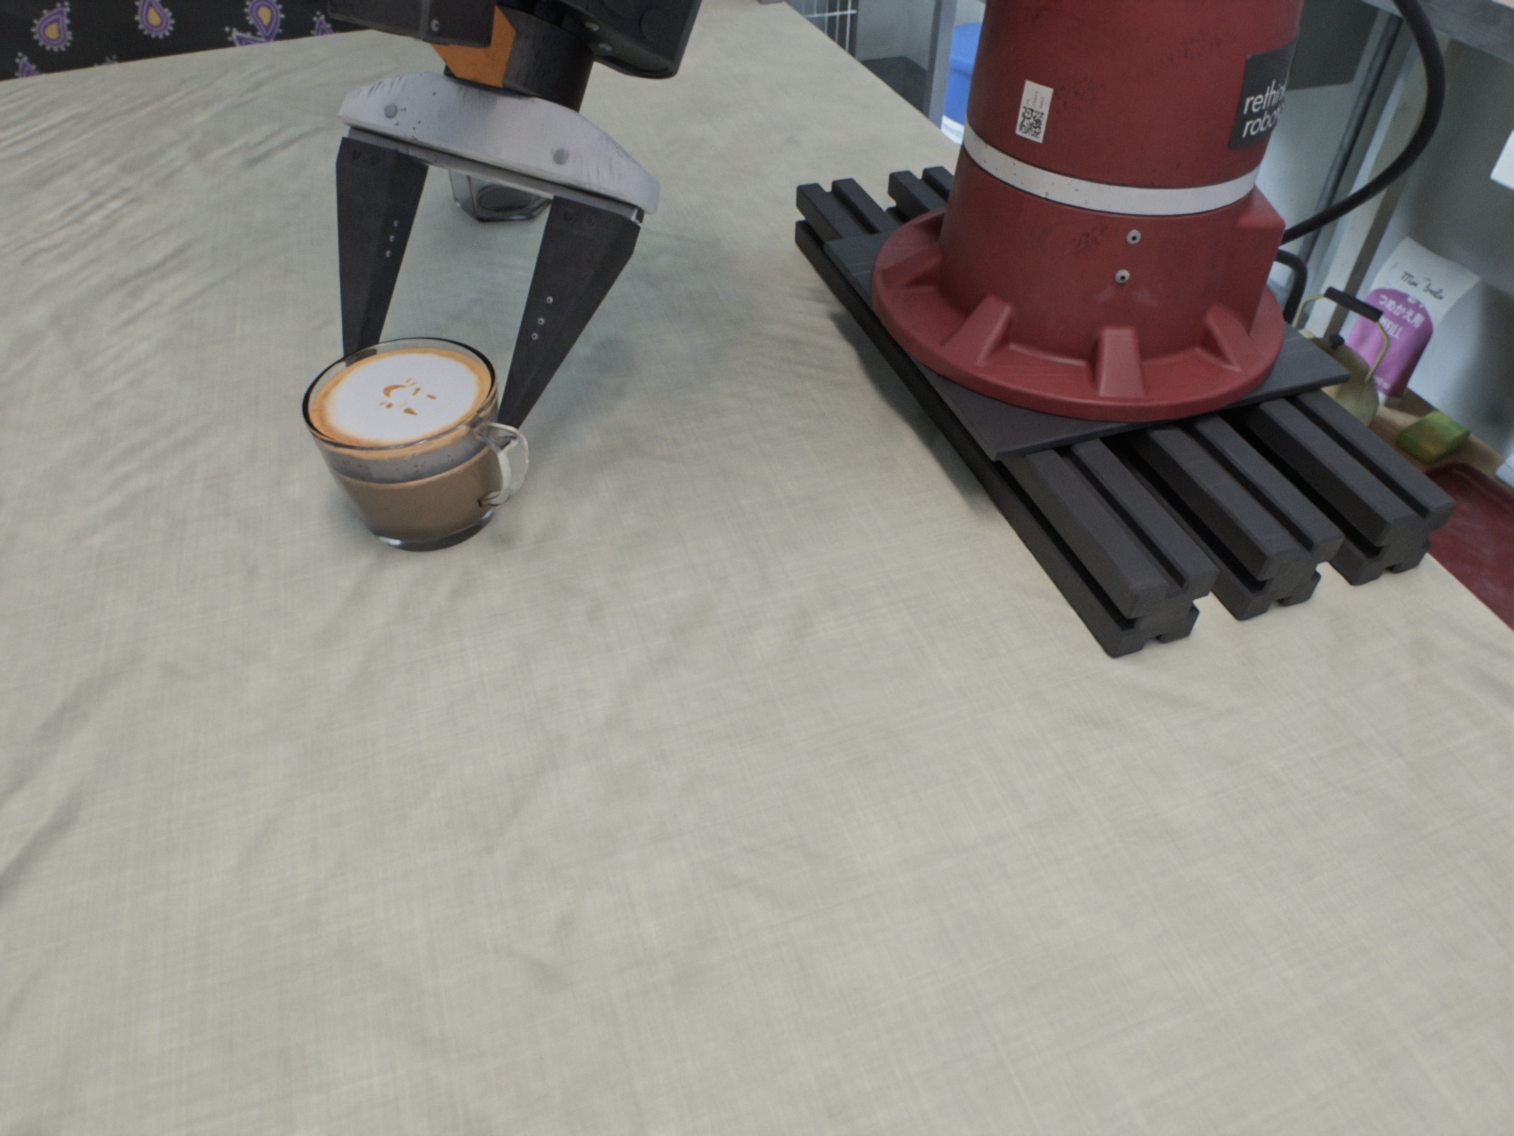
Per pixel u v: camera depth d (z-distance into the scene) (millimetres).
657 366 552
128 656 403
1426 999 307
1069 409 442
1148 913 329
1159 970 315
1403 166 444
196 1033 297
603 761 370
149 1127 278
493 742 376
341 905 328
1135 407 437
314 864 339
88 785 359
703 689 394
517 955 318
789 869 340
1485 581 1221
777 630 417
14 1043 293
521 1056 295
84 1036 295
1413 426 1407
